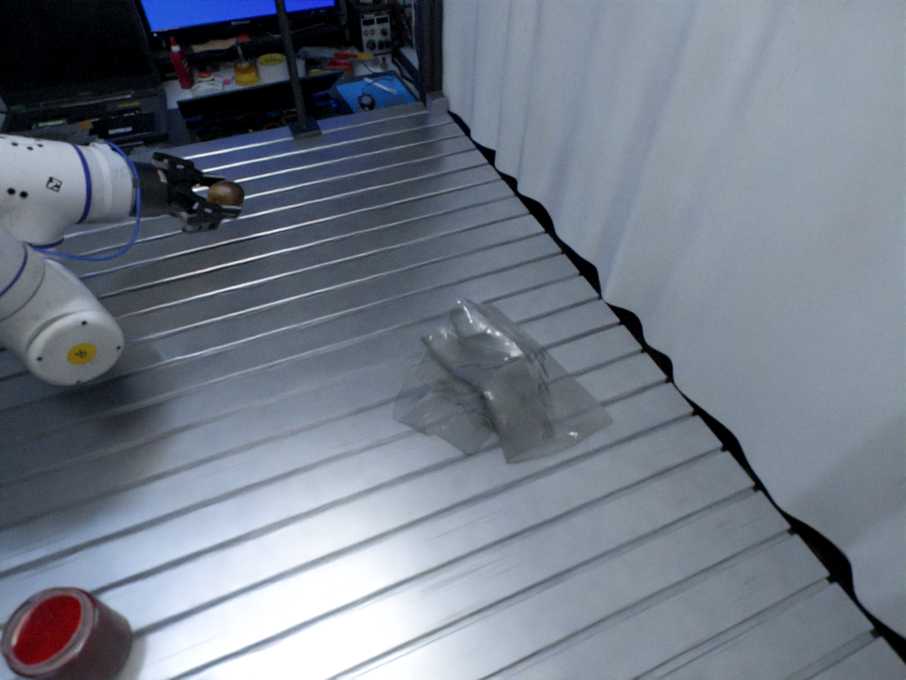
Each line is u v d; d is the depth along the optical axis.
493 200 1.075
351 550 0.652
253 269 0.936
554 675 0.563
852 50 0.463
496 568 0.629
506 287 0.919
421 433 0.740
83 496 0.676
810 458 0.618
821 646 0.584
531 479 0.713
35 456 0.709
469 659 0.571
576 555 0.640
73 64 1.432
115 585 0.617
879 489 0.572
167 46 1.588
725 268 0.669
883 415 0.525
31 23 1.355
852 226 0.510
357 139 1.202
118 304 0.880
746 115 0.573
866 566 0.612
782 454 0.660
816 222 0.533
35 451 0.713
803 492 0.642
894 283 0.491
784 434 0.650
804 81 0.518
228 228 1.004
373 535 0.651
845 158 0.489
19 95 1.434
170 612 0.594
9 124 1.395
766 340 0.639
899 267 0.485
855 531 0.622
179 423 0.743
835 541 0.651
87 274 0.922
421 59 1.234
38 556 0.629
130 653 0.569
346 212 1.039
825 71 0.496
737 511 0.677
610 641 0.584
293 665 0.565
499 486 0.694
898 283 0.488
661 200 0.737
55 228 0.700
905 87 0.433
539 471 0.709
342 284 0.917
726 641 0.587
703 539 0.655
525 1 0.888
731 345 0.682
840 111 0.481
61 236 0.719
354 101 1.535
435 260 0.960
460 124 1.448
